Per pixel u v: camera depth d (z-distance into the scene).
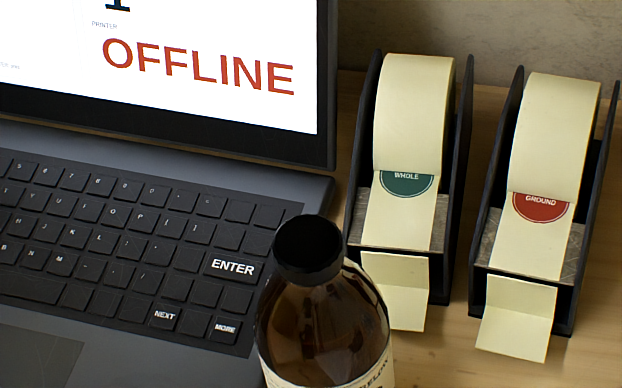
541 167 0.627
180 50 0.694
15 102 0.760
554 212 0.631
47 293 0.680
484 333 0.631
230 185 0.718
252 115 0.704
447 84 0.646
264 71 0.683
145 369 0.643
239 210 0.703
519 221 0.630
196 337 0.652
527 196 0.639
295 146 0.707
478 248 0.622
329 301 0.532
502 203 0.694
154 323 0.659
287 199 0.706
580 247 0.616
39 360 0.654
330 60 0.665
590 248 0.682
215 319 0.658
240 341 0.648
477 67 0.767
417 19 0.746
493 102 0.760
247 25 0.669
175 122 0.727
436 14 0.738
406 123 0.644
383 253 0.632
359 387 0.542
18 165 0.745
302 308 0.531
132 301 0.671
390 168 0.659
